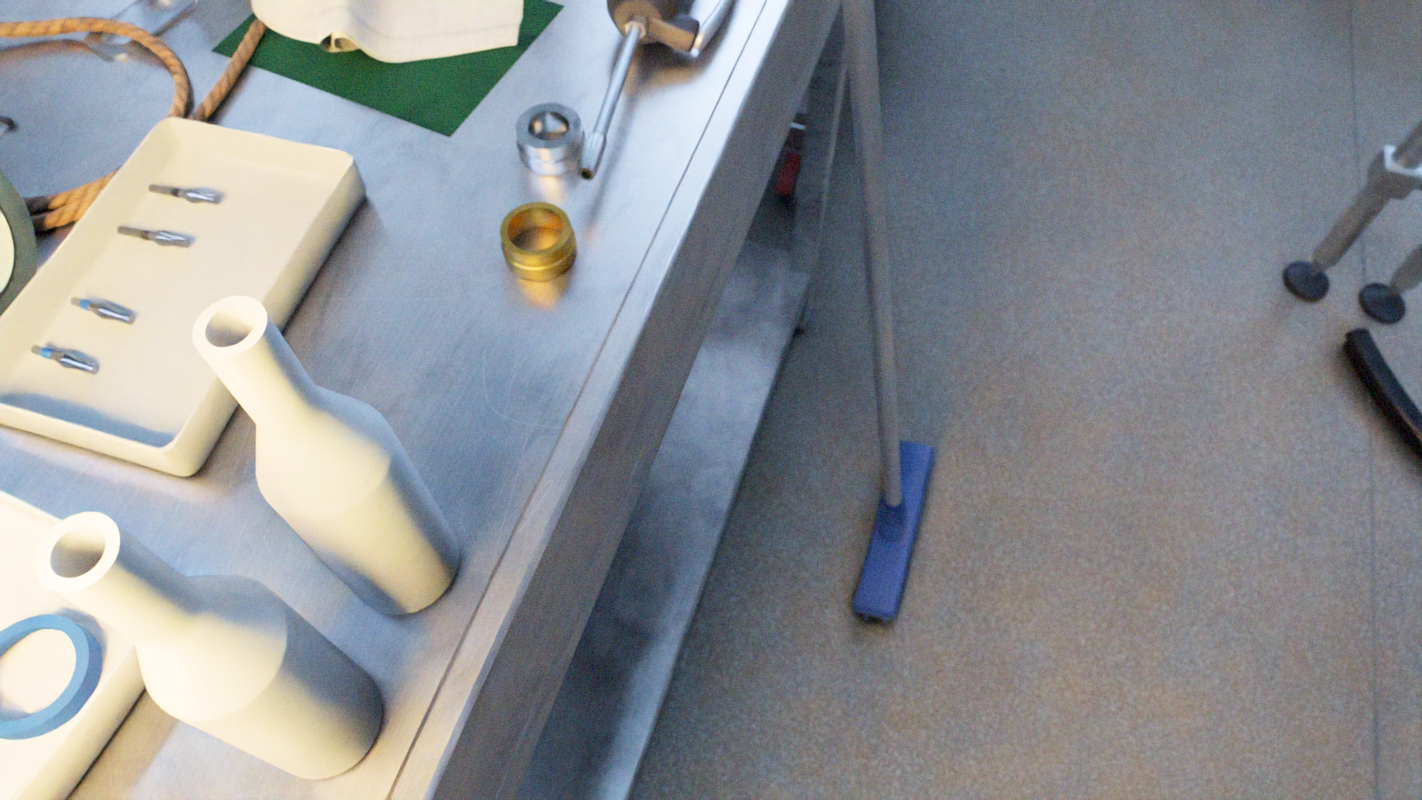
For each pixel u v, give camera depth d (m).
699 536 1.314
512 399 0.581
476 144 0.688
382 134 0.692
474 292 0.621
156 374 0.581
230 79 0.709
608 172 0.677
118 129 0.692
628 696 1.203
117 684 0.463
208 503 0.542
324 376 0.587
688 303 0.574
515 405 0.579
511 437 0.568
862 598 1.400
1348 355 1.695
